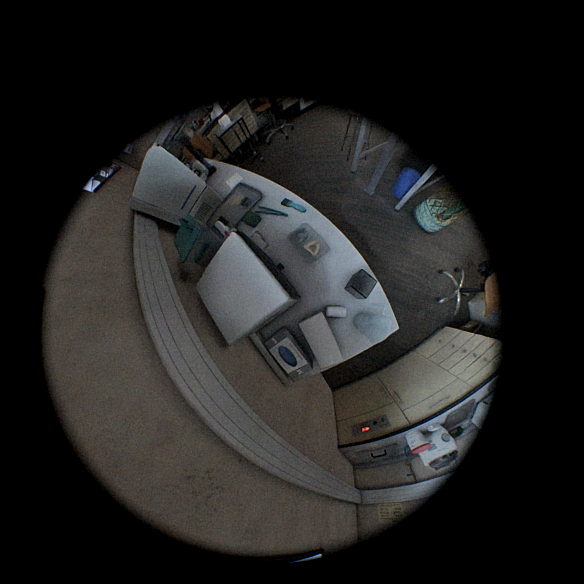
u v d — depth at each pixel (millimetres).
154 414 125
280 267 387
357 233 741
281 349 478
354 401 869
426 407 275
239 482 133
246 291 249
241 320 276
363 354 1051
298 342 496
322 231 326
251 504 95
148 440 86
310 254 375
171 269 342
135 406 103
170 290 254
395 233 545
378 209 527
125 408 86
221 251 246
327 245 322
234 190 368
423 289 558
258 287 235
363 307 349
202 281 299
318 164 524
